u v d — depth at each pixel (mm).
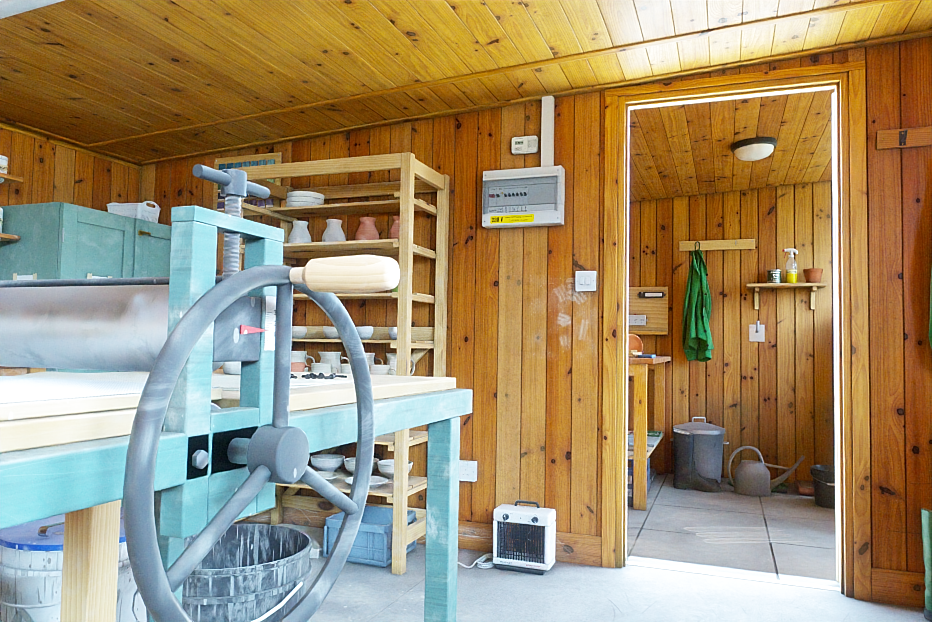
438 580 1064
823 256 4849
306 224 3360
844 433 2635
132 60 2615
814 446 4811
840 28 2546
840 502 2650
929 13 2447
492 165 3197
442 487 1069
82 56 2568
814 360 4836
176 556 1266
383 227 3379
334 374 1084
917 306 2574
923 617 2417
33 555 1609
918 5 2390
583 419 2987
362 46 2561
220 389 641
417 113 3275
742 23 2473
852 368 2628
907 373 2574
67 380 690
